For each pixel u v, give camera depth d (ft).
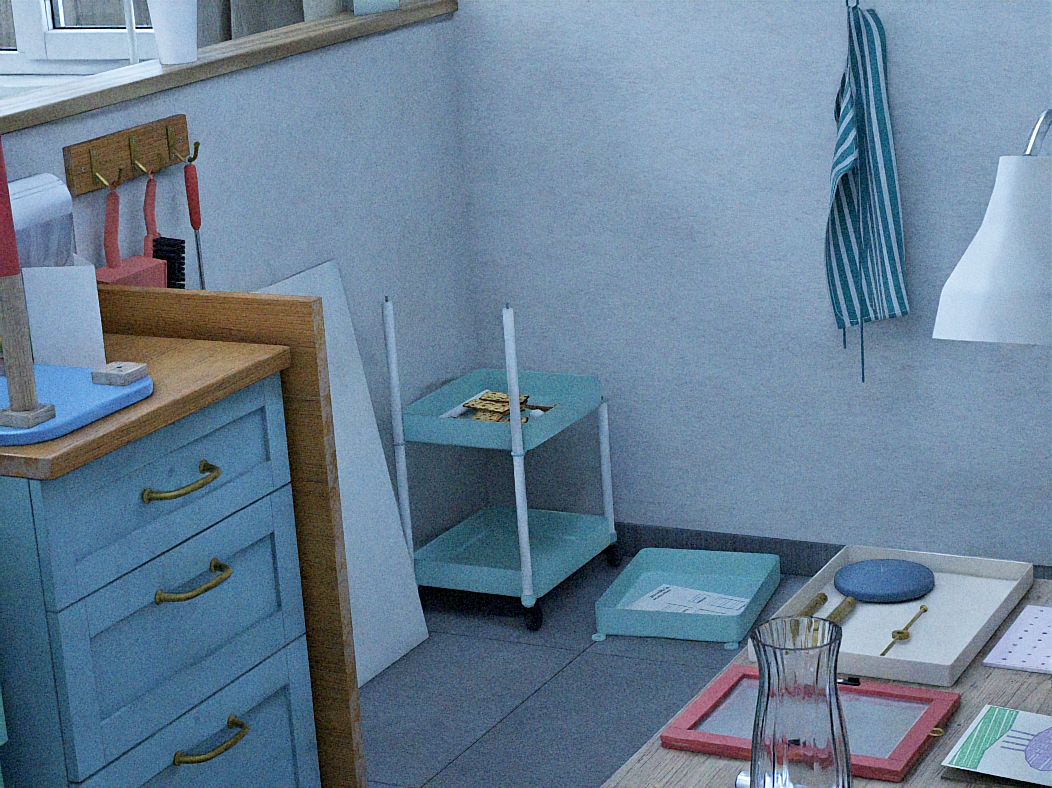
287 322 10.817
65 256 11.042
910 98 13.692
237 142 12.908
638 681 13.379
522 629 14.280
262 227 13.183
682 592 14.662
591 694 13.244
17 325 9.435
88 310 10.527
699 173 14.451
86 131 11.726
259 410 10.772
